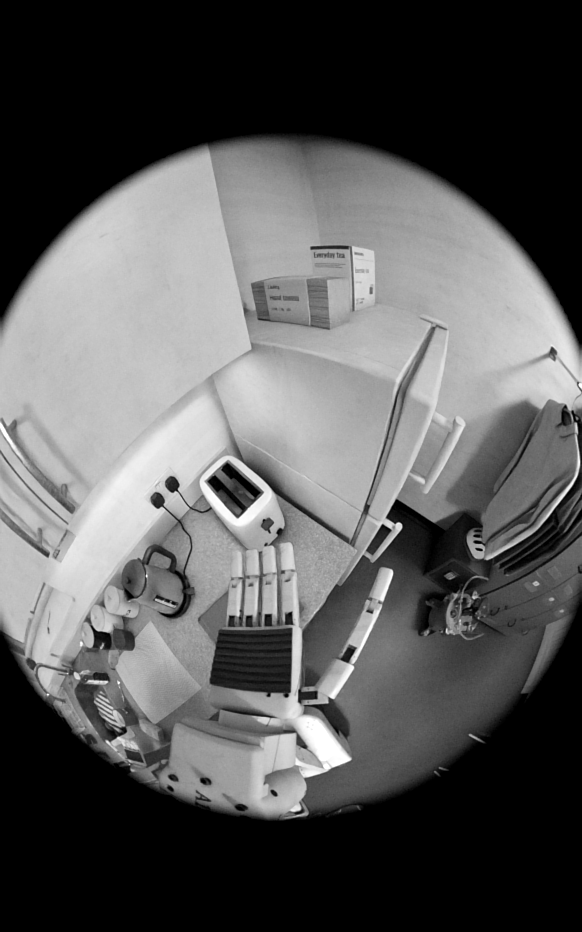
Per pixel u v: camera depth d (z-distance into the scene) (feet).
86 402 0.565
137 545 2.184
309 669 3.535
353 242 1.764
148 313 0.605
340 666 0.381
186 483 2.585
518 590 1.539
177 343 0.807
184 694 1.350
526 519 1.213
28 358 0.206
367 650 3.570
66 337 0.341
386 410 0.990
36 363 0.259
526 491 1.367
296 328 1.328
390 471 1.251
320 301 1.122
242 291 1.843
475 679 1.914
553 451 0.767
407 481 4.562
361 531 2.049
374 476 1.419
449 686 2.218
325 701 0.311
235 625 0.576
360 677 3.201
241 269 1.640
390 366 0.919
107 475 1.621
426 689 2.462
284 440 1.905
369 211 1.138
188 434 2.316
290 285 1.143
